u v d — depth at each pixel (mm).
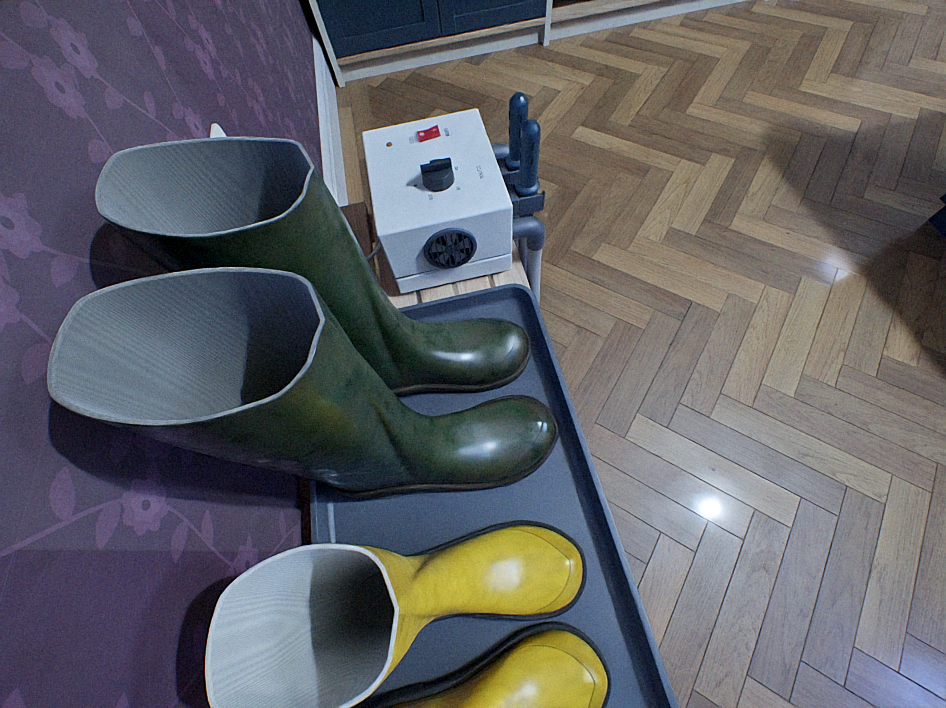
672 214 1139
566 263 1090
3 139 254
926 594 724
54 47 309
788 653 701
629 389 926
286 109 880
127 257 333
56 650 219
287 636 303
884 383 893
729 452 852
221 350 296
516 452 488
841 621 715
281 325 293
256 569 249
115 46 378
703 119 1300
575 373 952
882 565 747
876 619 713
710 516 802
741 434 866
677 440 869
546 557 432
